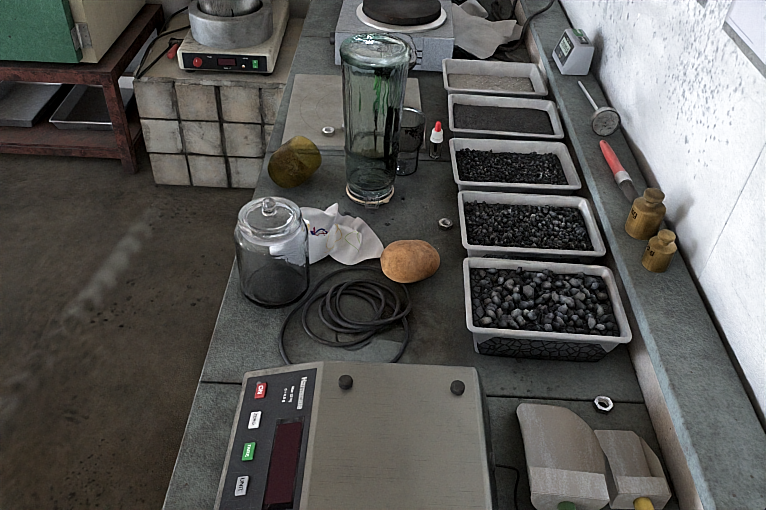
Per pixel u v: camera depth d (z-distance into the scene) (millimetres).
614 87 1368
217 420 859
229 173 2634
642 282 957
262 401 805
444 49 1595
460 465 727
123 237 2416
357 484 705
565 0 1777
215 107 2419
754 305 823
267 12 2346
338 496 693
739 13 888
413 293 1054
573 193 1284
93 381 1924
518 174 1229
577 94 1396
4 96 2915
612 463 835
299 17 2959
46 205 2538
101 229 2444
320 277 1073
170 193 2631
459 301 1045
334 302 1031
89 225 2459
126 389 1908
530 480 782
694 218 993
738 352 854
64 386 1905
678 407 792
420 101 1514
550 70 1484
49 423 1810
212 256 2359
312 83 1556
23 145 2645
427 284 1071
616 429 876
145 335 2066
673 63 1091
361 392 796
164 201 2590
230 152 2554
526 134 1300
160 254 2355
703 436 761
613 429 875
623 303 1013
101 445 1766
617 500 776
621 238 1033
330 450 734
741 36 881
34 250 2341
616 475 822
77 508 1630
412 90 1552
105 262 2310
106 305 2155
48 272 2259
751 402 818
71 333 2058
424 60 1616
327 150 1361
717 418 781
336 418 767
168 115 2448
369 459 728
